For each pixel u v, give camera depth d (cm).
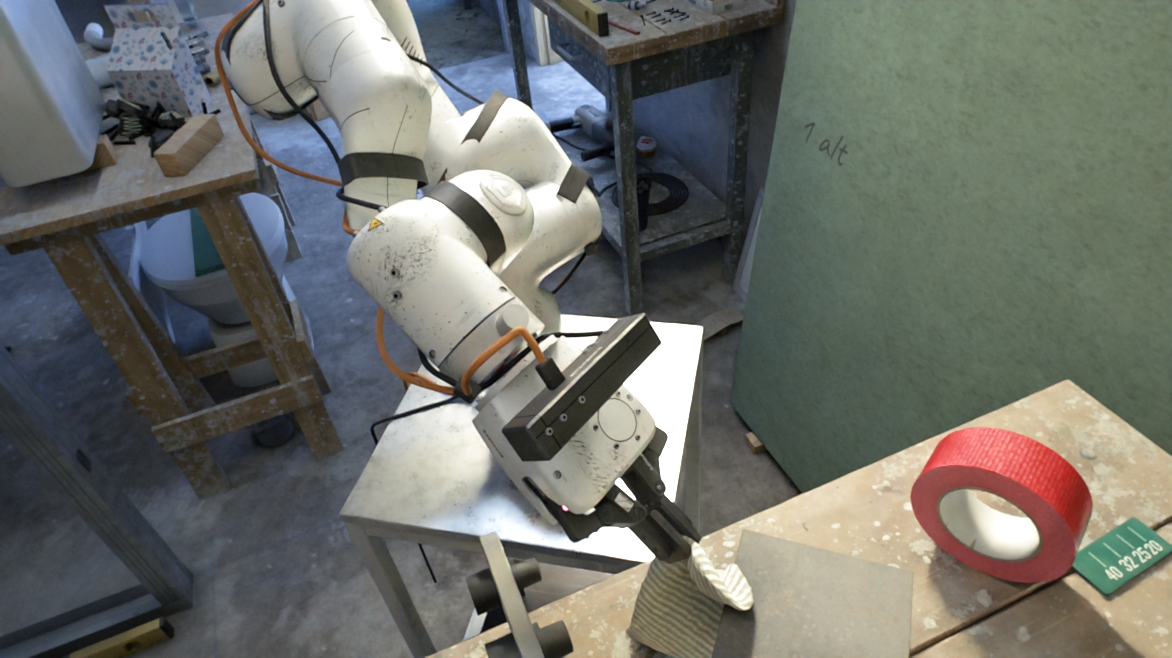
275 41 63.4
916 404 123.0
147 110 167.6
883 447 133.9
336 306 234.8
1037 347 98.5
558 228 80.5
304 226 272.9
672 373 103.1
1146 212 81.3
